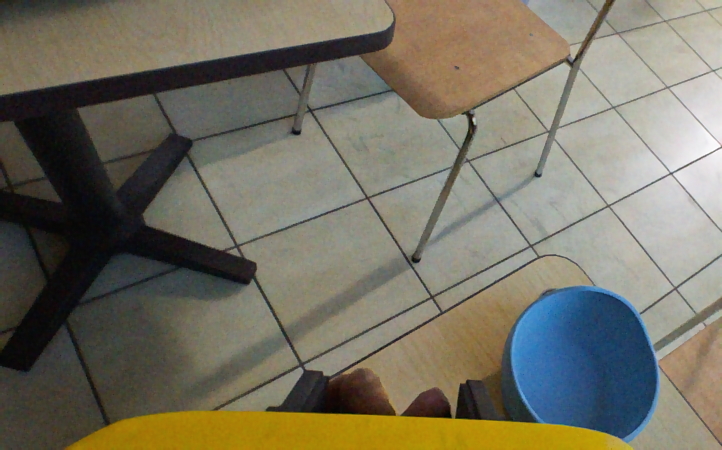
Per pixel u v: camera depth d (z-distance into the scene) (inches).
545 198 60.40
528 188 60.36
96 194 36.95
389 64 39.28
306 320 44.65
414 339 16.84
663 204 66.22
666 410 18.43
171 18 20.34
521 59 44.06
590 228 60.24
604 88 74.71
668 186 68.28
